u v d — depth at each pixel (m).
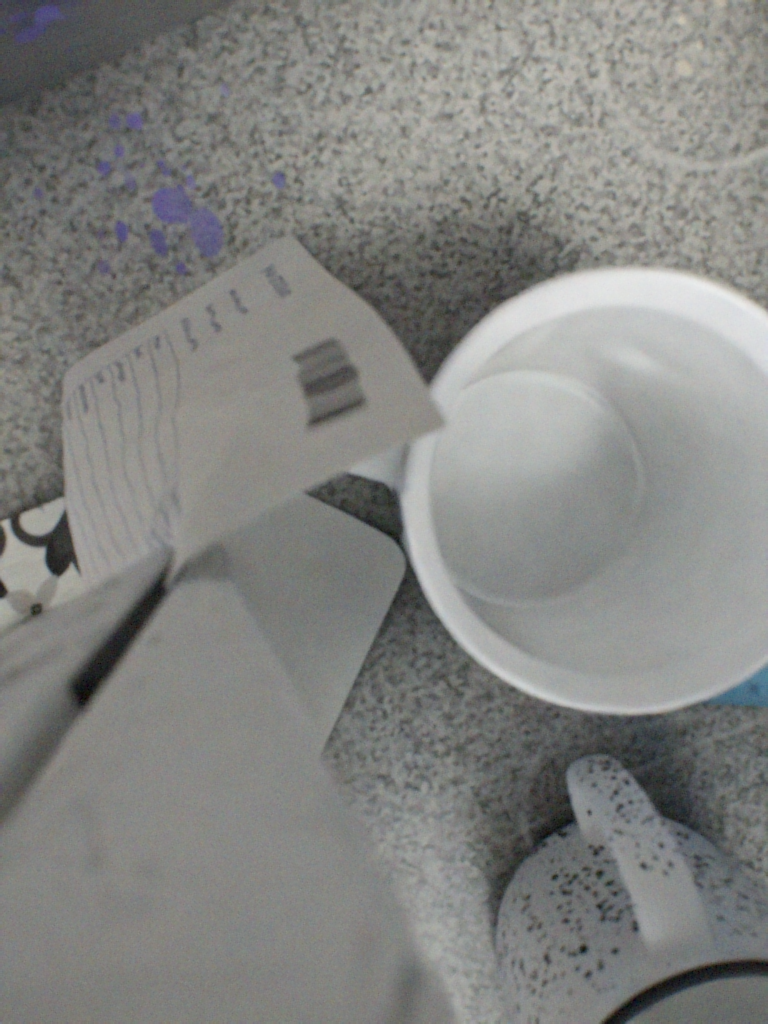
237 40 0.208
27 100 0.208
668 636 0.149
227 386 0.129
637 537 0.206
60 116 0.208
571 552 0.211
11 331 0.211
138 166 0.210
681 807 0.226
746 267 0.216
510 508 0.210
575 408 0.209
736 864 0.228
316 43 0.209
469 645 0.126
